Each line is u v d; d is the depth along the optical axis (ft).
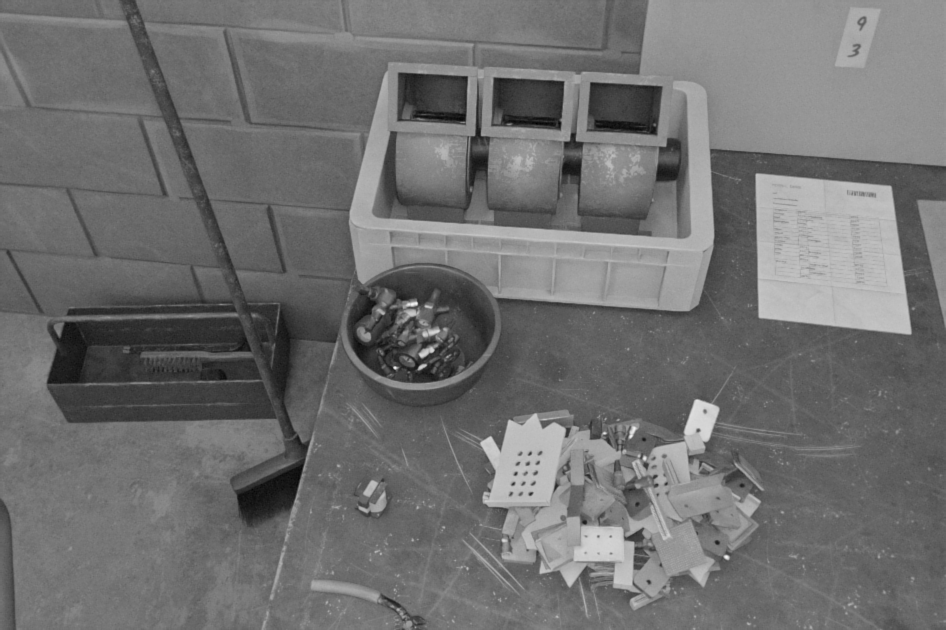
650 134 3.654
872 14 3.901
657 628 3.081
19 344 7.426
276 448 6.846
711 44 4.062
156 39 5.410
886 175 4.266
